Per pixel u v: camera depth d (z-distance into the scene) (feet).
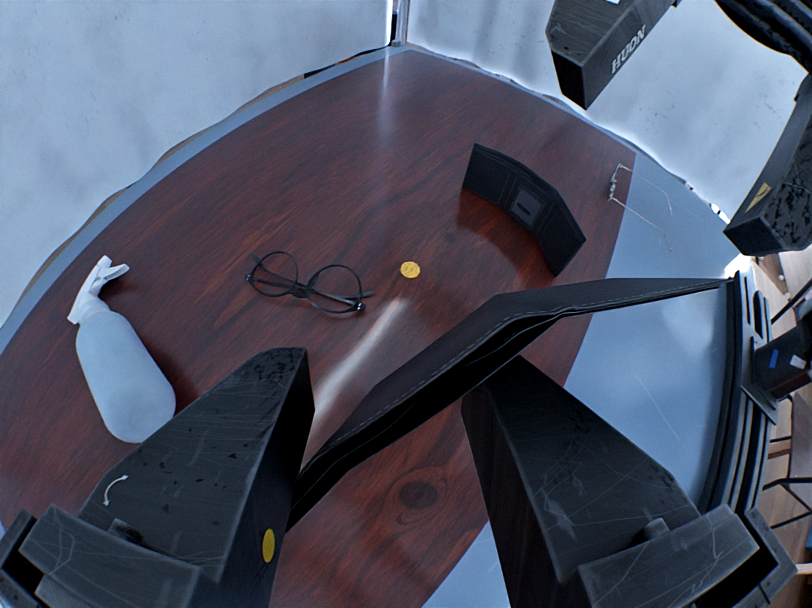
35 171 0.819
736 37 0.808
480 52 2.187
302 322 1.068
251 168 1.437
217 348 0.996
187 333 1.010
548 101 2.081
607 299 0.233
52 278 1.058
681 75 1.328
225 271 1.143
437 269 1.208
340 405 0.946
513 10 1.731
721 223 1.654
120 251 1.159
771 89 0.839
